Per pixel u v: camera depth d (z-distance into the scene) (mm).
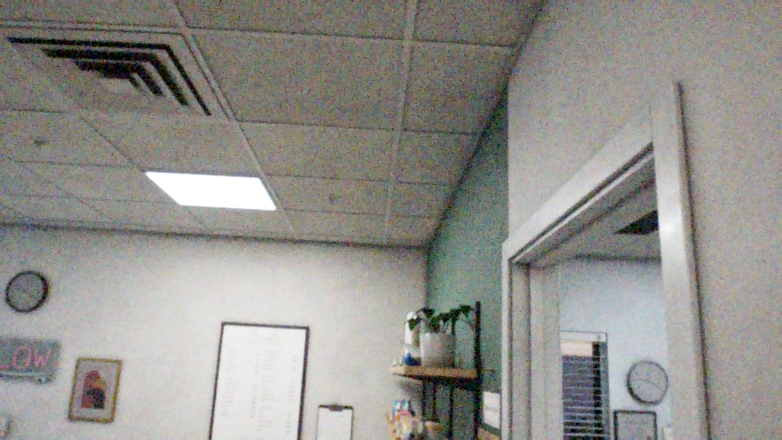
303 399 3837
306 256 4084
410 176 2654
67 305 3945
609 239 3631
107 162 2668
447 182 2710
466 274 2326
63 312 3932
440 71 1716
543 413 1444
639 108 826
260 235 4023
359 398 3849
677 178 683
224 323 3926
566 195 1094
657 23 780
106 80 1802
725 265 598
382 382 3880
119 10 1484
